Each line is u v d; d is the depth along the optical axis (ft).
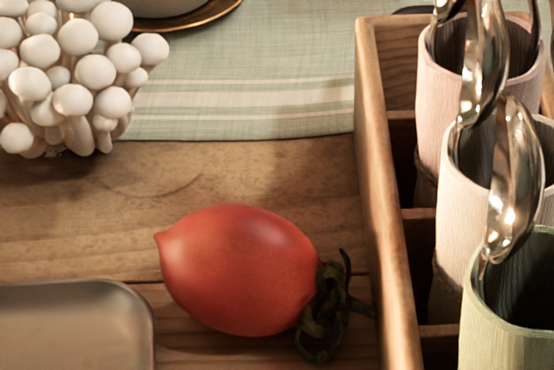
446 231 1.528
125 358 1.781
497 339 1.299
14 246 1.968
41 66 1.936
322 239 1.966
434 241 1.715
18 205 2.036
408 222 1.688
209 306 1.715
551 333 1.275
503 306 1.457
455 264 1.546
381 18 1.972
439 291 1.615
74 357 1.784
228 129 2.156
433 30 1.601
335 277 1.732
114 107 1.945
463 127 1.432
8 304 1.845
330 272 1.734
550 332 1.275
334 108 2.192
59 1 2.042
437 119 1.650
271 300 1.705
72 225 1.999
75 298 1.849
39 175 2.088
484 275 1.309
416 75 2.039
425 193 1.760
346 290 1.815
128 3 2.368
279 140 2.140
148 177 2.079
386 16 1.976
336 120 2.168
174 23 2.365
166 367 1.785
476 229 1.472
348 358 1.791
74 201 2.040
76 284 1.841
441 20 1.583
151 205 2.030
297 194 2.042
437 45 1.688
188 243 1.718
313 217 2.002
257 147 2.128
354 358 1.790
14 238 1.981
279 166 2.092
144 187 2.061
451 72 1.592
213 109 2.196
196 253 1.709
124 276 1.916
